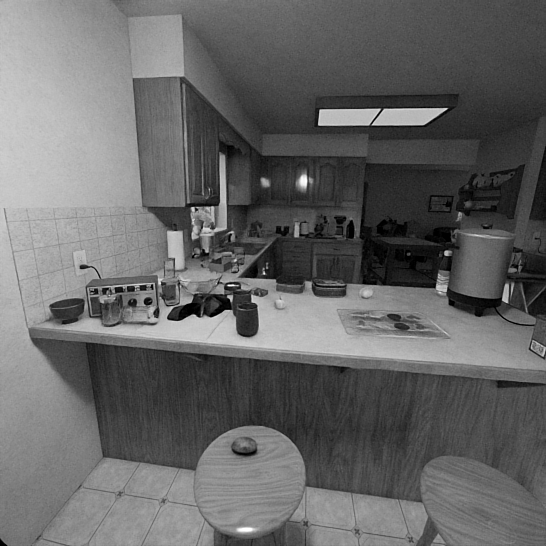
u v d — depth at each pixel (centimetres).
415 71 204.5
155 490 132.4
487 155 381.6
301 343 99.1
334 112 273.3
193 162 175.3
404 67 199.0
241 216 432.9
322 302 141.2
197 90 174.0
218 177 223.6
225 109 229.2
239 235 417.4
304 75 215.6
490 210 338.9
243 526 66.0
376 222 787.5
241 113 280.6
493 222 362.5
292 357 93.3
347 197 411.0
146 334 102.5
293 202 422.1
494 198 360.8
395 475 128.1
